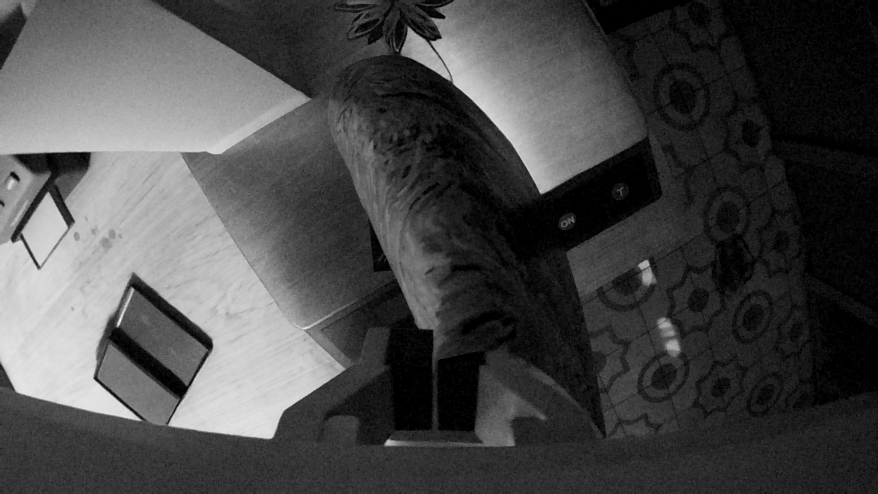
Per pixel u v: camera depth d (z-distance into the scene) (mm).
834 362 1344
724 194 1190
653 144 361
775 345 1371
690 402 1430
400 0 263
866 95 640
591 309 1302
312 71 289
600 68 291
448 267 110
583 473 52
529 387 82
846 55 637
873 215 787
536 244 163
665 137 1138
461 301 102
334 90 243
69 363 425
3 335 413
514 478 52
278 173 312
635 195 351
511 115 302
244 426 448
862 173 765
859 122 714
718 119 1115
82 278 391
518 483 51
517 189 190
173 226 377
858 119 712
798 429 53
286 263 334
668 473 50
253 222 323
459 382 92
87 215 369
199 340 408
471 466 54
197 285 396
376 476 52
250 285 397
